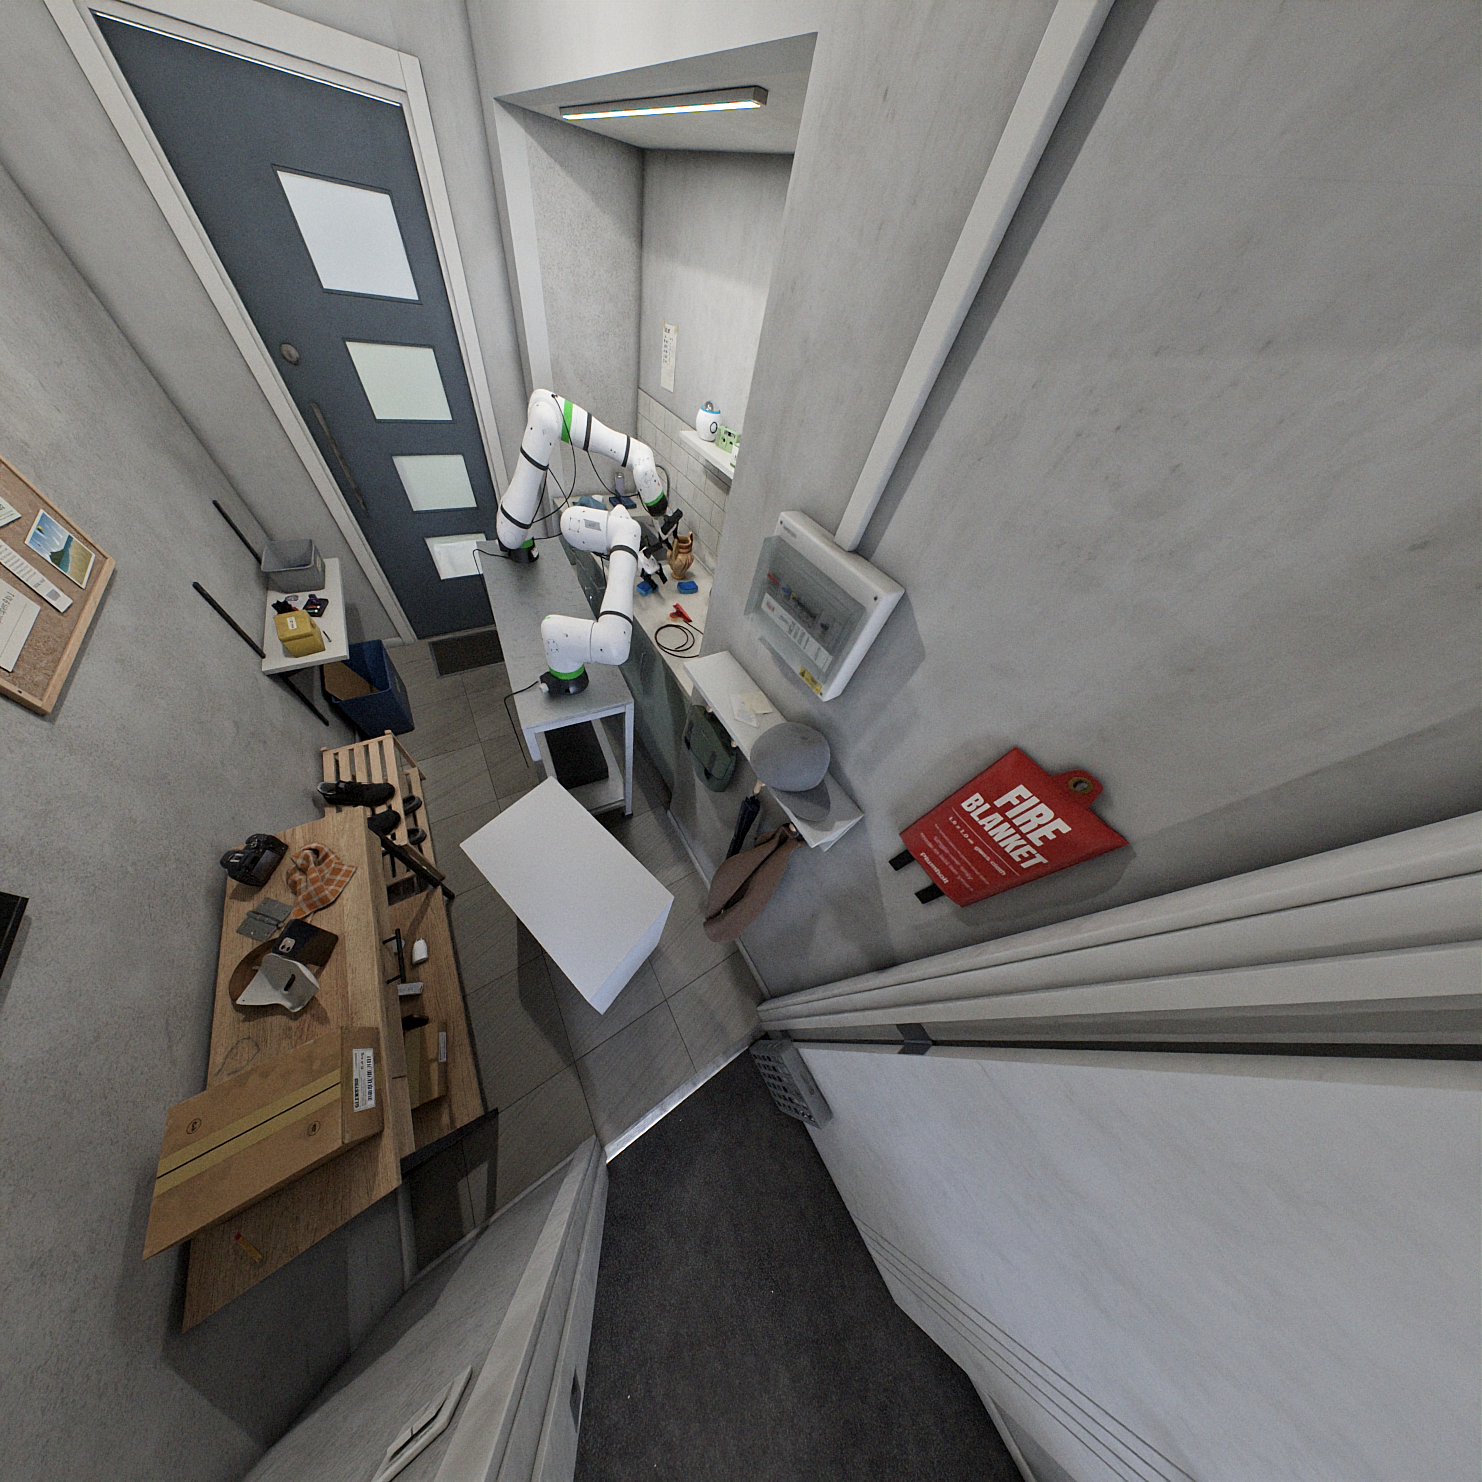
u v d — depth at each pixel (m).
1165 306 0.338
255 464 1.768
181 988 0.811
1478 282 0.241
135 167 1.212
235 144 1.270
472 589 2.665
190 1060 0.780
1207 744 0.395
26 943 0.612
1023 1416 0.844
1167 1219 0.463
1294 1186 0.358
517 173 1.456
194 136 1.231
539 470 1.421
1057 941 0.514
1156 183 0.324
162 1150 0.631
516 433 2.157
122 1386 0.550
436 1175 1.288
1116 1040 0.485
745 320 1.393
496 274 1.720
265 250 1.425
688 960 1.783
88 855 0.734
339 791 1.515
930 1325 1.097
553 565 1.838
